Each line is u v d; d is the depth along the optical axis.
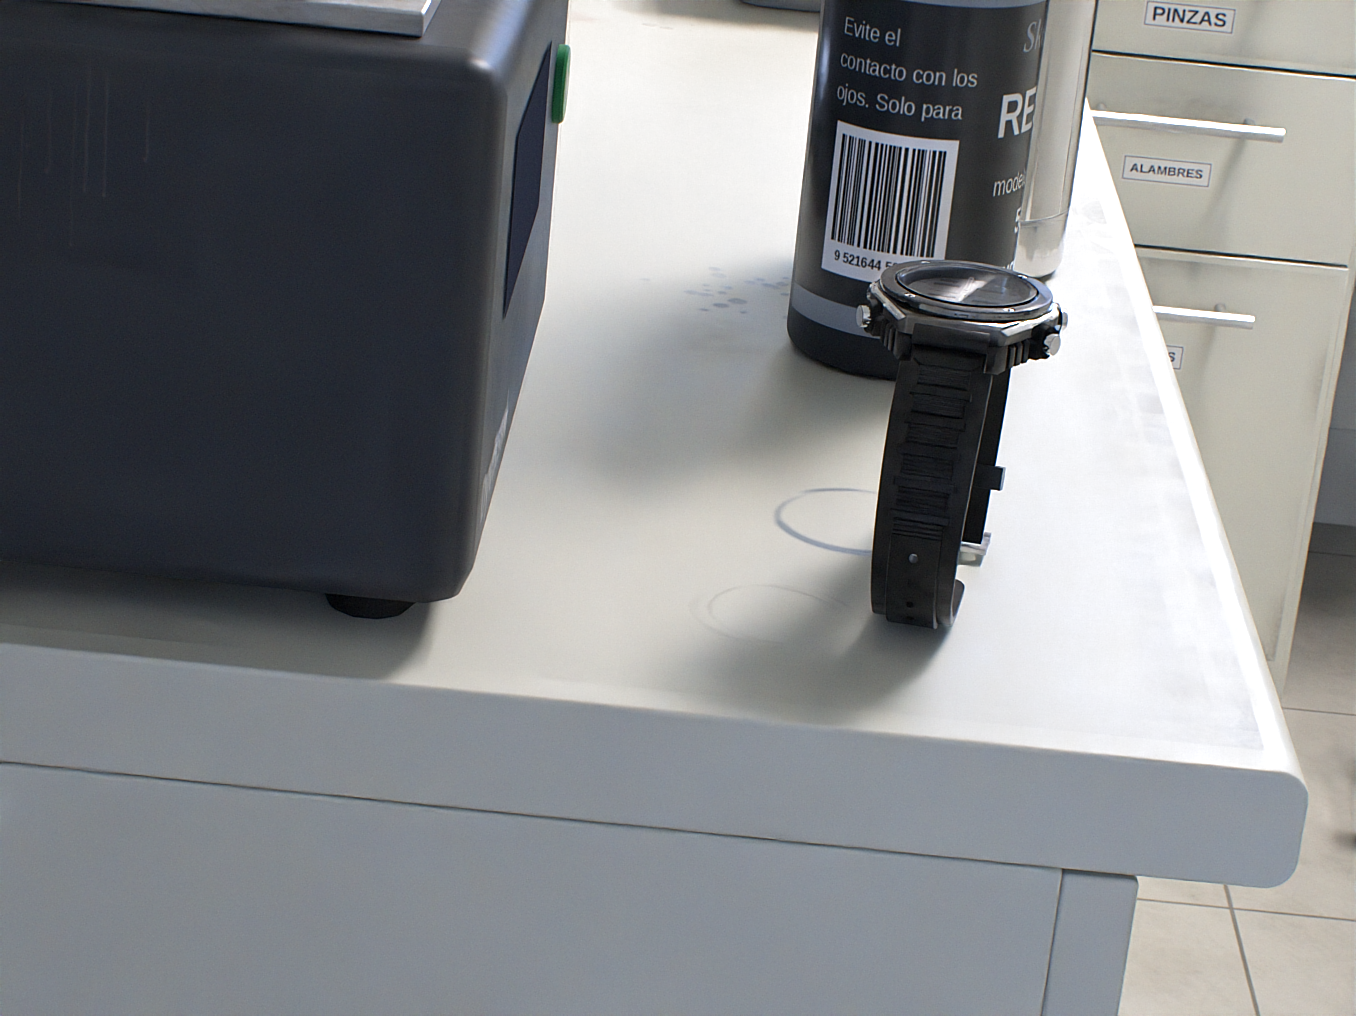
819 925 0.752
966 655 0.781
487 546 0.817
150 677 0.737
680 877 0.749
